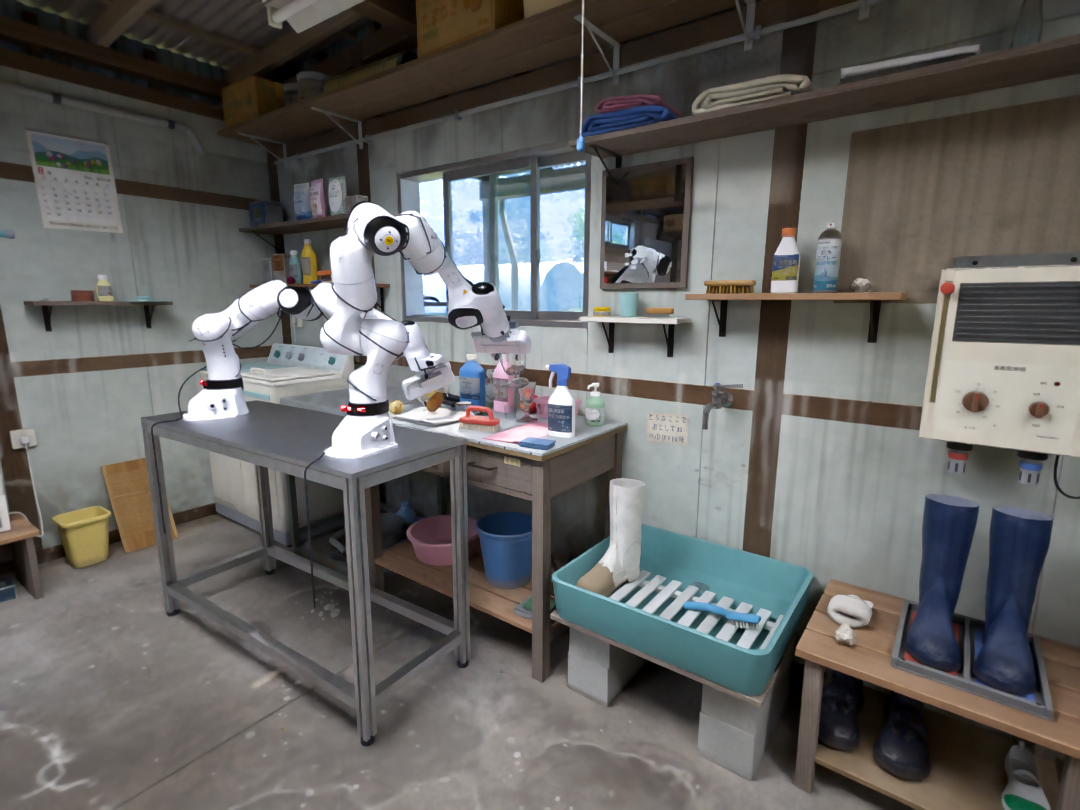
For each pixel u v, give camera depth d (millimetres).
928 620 1405
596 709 1766
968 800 1353
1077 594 1444
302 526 2907
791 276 1638
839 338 1674
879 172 1556
